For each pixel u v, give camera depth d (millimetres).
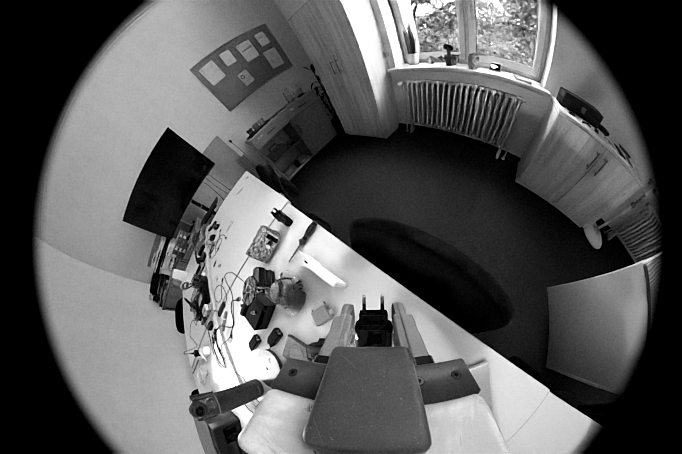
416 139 1448
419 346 69
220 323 556
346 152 1840
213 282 710
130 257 782
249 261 609
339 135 2146
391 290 336
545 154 405
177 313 814
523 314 529
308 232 486
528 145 614
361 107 1352
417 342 73
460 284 235
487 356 188
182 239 1150
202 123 957
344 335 91
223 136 1244
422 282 351
